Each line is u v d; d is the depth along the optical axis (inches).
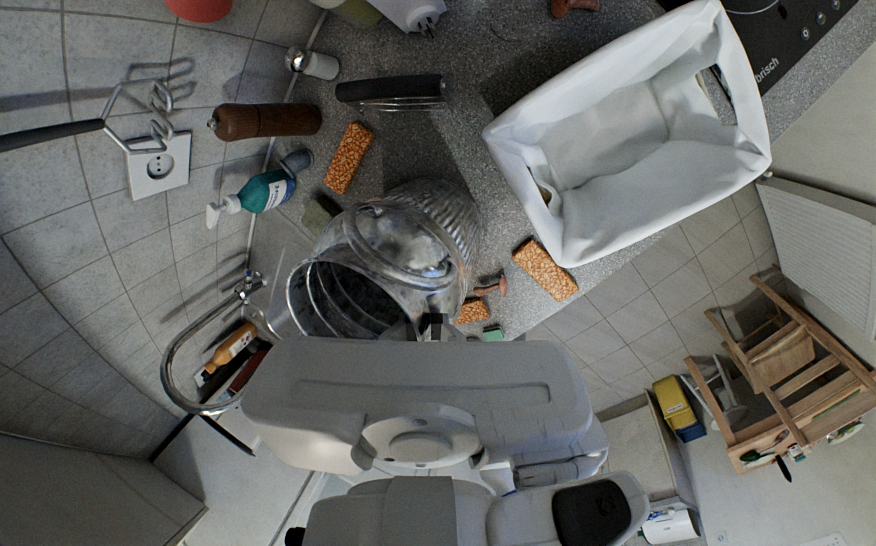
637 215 7.75
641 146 9.65
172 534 9.47
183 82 6.48
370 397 4.62
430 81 7.94
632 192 8.31
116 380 10.99
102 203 6.03
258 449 32.38
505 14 8.47
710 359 52.81
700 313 47.37
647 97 8.11
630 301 51.35
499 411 4.42
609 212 8.65
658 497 39.52
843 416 12.36
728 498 34.72
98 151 4.80
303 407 3.90
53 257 4.54
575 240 8.53
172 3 3.46
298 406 3.93
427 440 3.99
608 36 7.83
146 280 10.92
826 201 14.75
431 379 5.08
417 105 11.81
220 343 27.19
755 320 42.97
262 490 28.60
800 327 24.93
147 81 4.67
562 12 7.31
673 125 7.87
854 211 11.05
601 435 4.31
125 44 3.46
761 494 28.60
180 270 13.76
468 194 13.83
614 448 58.91
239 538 21.66
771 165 23.80
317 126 13.07
